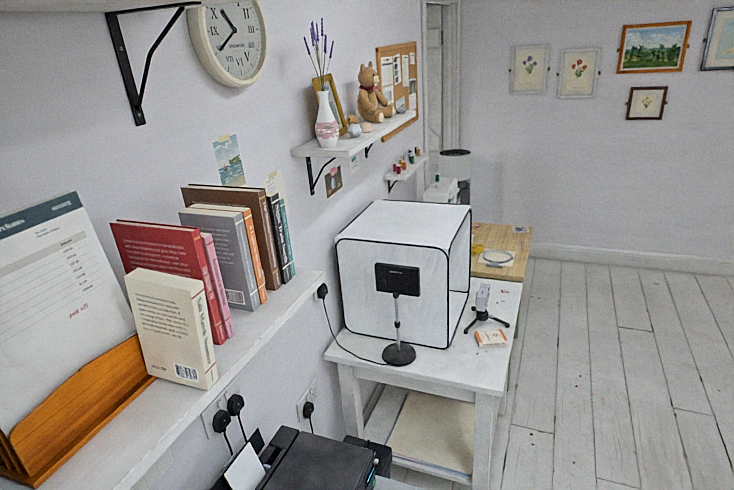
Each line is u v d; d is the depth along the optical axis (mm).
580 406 2366
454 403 2166
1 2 564
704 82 2980
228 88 1136
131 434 622
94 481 558
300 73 1438
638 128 3227
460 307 1948
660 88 3066
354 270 1710
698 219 3323
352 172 1874
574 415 2316
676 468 2008
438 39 3366
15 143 703
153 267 771
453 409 2132
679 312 3033
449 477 1832
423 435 2009
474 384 1530
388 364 1642
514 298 1985
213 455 1219
